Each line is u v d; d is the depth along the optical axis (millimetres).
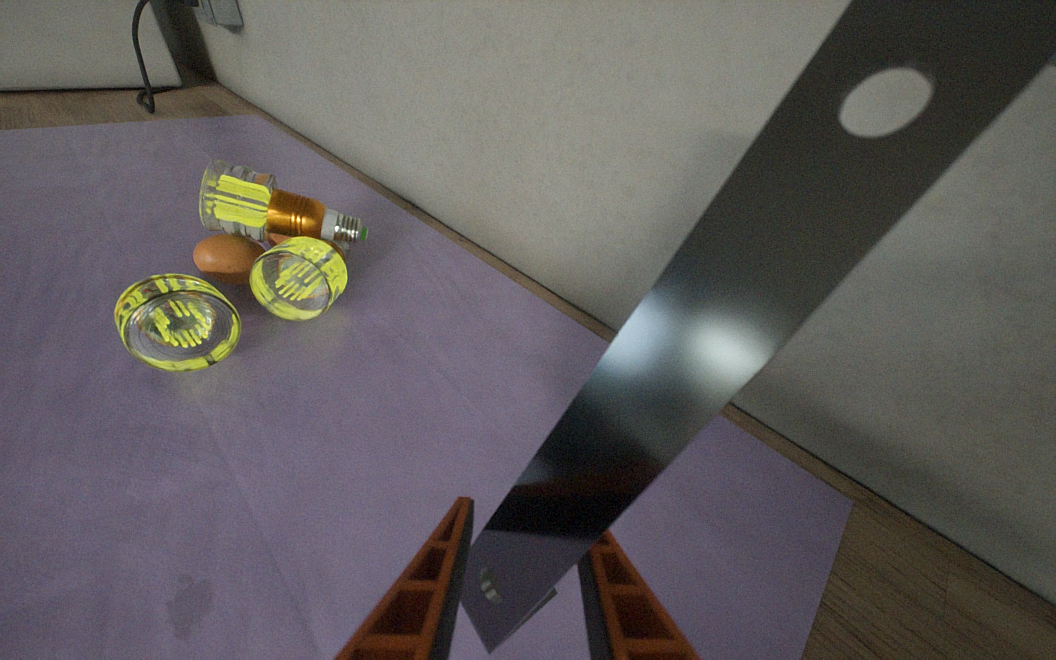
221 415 254
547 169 351
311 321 332
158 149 581
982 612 213
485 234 452
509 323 358
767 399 293
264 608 181
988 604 217
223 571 190
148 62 797
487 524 120
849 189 61
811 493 257
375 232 460
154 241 397
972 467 224
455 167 441
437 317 353
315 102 621
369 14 438
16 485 209
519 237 414
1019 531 220
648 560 214
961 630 205
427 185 495
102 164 522
